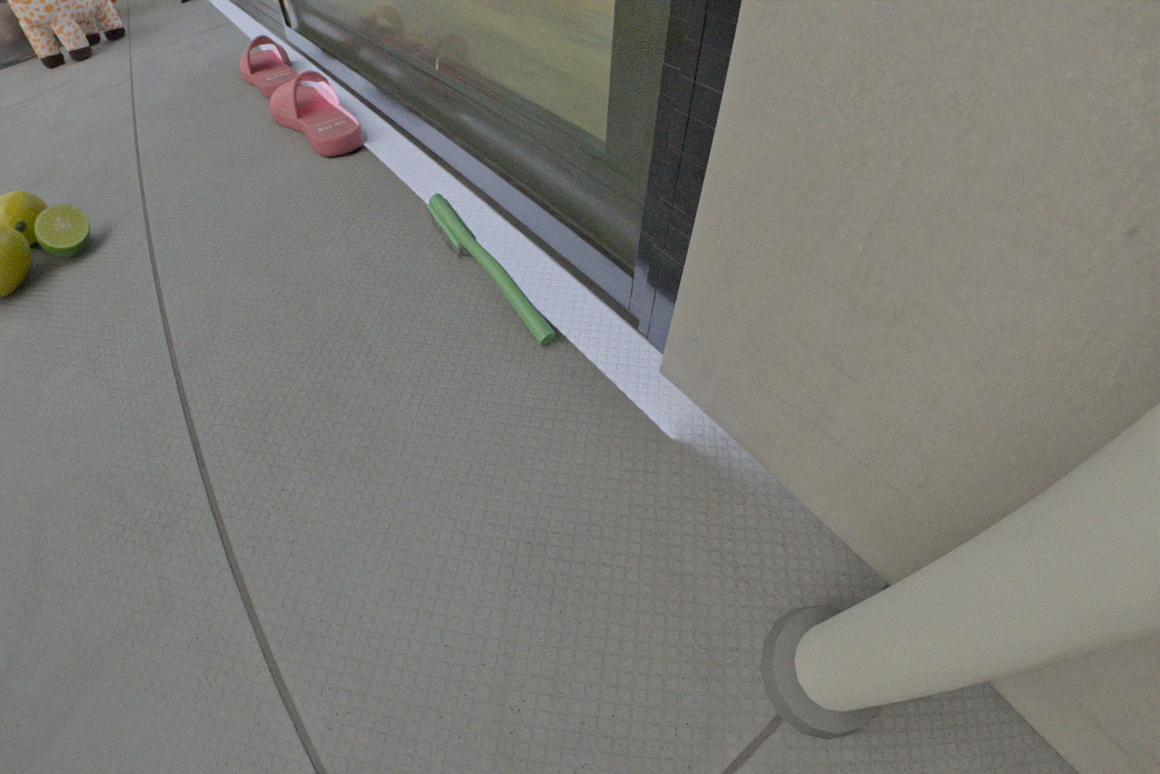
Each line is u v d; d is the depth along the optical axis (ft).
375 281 1.480
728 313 0.968
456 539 0.997
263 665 0.826
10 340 1.322
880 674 0.580
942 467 0.721
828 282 0.747
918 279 0.623
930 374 0.672
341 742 0.757
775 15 0.593
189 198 1.808
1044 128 0.412
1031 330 0.522
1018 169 0.455
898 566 0.894
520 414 1.190
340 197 1.776
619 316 1.392
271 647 0.847
